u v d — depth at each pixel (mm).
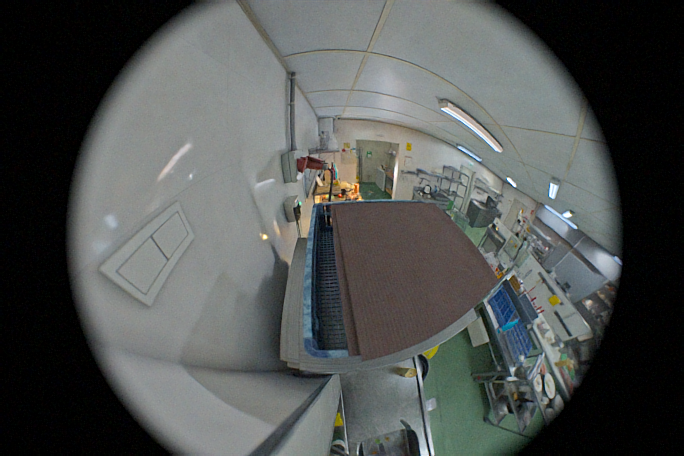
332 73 335
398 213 431
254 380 89
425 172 2498
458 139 1281
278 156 503
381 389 365
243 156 248
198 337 61
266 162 400
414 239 327
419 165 2602
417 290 213
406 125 1817
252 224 348
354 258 285
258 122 256
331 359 219
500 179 2350
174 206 63
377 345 144
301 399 70
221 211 201
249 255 321
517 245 952
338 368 198
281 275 547
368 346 144
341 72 327
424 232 350
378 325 171
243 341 176
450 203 2943
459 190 3604
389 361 203
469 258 253
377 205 474
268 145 383
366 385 408
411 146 2301
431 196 2763
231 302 196
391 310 190
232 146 185
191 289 90
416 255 283
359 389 385
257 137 288
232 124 147
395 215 421
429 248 298
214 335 100
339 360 217
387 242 321
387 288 225
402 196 3149
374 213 429
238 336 169
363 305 202
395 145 4346
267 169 420
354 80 435
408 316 176
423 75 201
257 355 196
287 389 98
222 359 82
